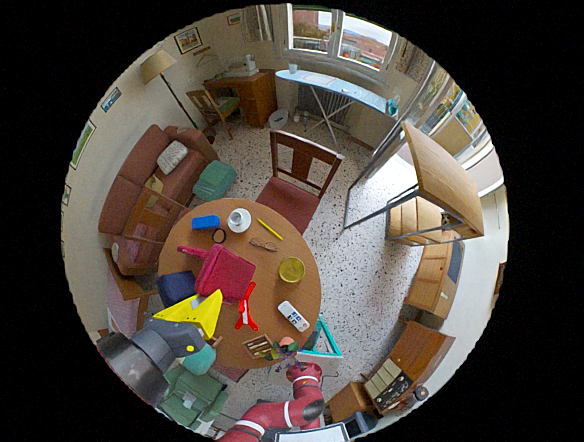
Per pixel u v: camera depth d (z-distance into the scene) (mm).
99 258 722
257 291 554
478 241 531
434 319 778
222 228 615
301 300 540
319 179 1463
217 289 233
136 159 809
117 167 733
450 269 709
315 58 723
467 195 364
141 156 850
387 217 1322
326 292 1226
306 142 575
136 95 425
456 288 655
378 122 1100
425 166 399
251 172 1513
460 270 689
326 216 1376
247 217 606
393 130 1035
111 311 713
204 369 314
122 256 778
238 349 493
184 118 1235
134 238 613
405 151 1550
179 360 295
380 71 547
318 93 1162
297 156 696
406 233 1052
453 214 390
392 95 706
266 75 984
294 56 765
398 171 1470
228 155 1588
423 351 497
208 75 1008
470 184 380
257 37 504
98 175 505
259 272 570
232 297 286
